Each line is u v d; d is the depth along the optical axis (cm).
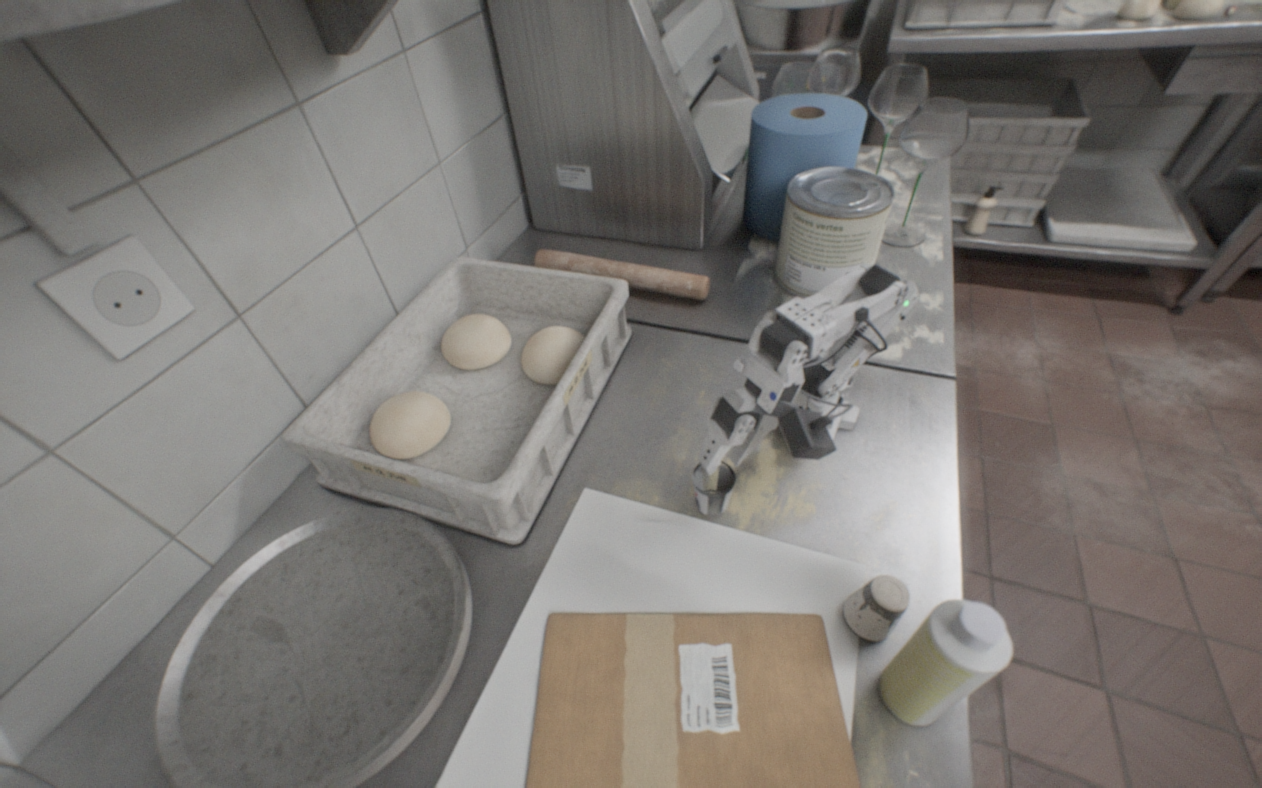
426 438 71.7
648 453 71.6
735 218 110.4
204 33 54.0
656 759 47.7
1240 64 157.8
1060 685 126.9
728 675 51.9
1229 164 221.3
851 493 65.2
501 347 83.3
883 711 49.6
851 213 79.9
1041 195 205.7
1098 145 233.8
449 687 52.8
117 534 55.9
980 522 155.2
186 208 55.3
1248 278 217.1
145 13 49.8
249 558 62.0
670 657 53.4
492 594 59.9
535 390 79.6
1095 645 132.2
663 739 48.7
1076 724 121.8
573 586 59.6
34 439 48.8
